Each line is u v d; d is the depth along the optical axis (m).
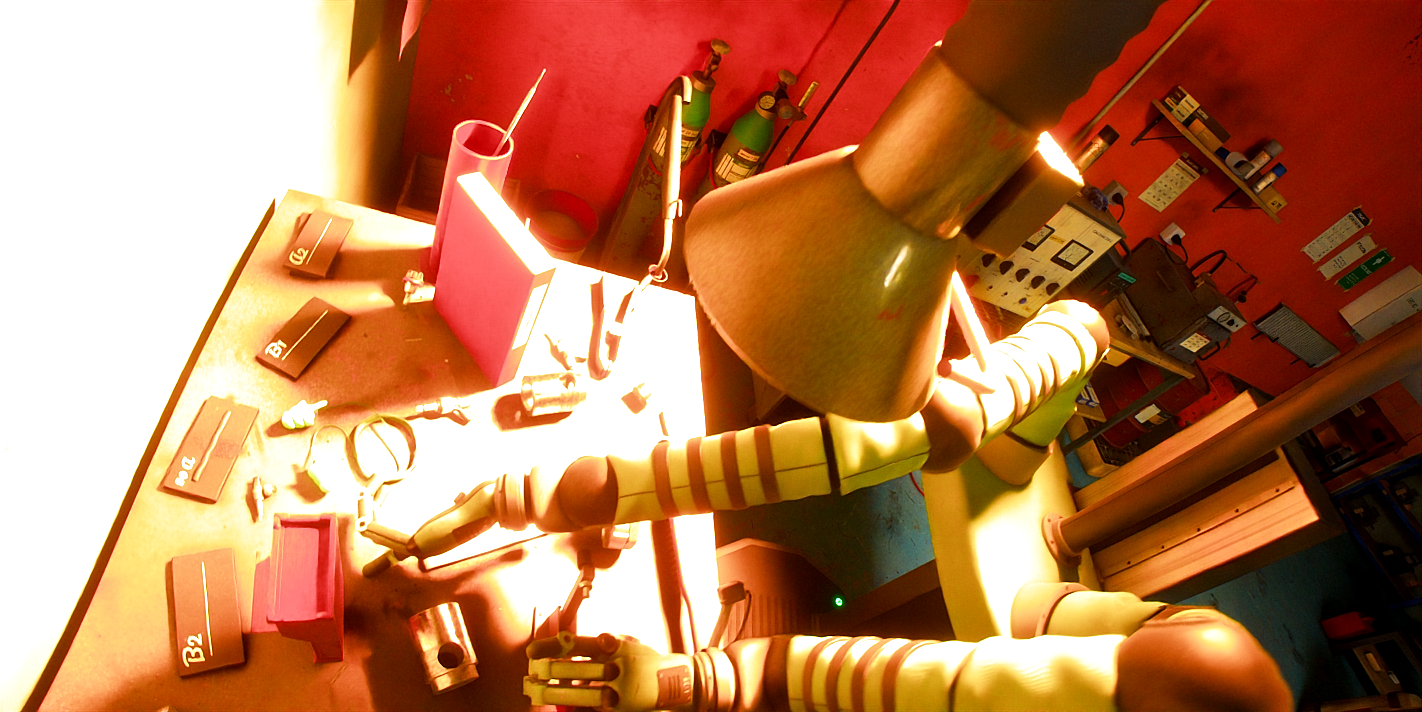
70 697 0.423
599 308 0.998
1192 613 0.507
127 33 0.391
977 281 2.061
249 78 0.639
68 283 0.396
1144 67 1.883
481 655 0.621
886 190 0.424
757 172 1.919
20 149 0.320
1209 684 0.261
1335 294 3.078
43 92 0.327
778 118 2.004
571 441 0.832
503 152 0.790
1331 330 3.399
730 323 0.453
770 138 1.904
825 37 1.788
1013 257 1.979
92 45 0.358
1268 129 2.119
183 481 0.560
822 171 0.457
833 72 1.883
